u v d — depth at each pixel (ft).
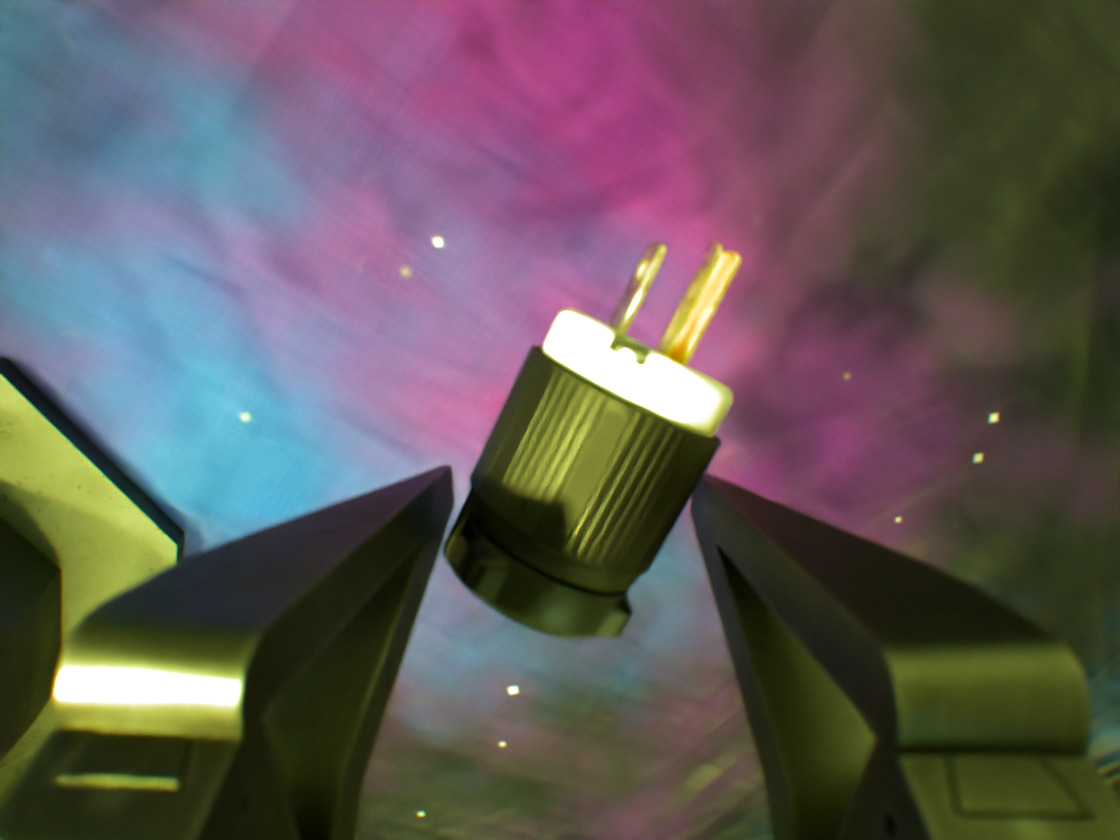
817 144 0.840
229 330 0.806
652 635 1.079
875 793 0.239
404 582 0.401
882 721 0.233
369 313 0.826
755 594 0.396
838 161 0.852
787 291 0.905
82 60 0.686
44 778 0.214
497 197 0.802
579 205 0.820
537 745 1.124
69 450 0.795
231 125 0.729
